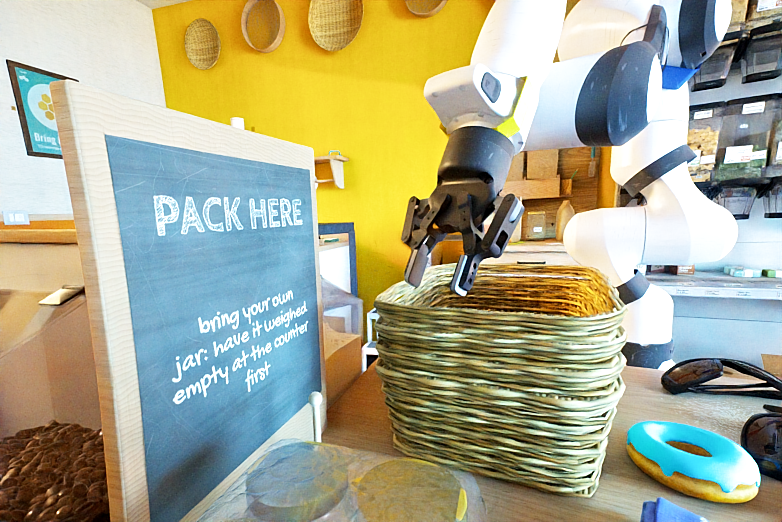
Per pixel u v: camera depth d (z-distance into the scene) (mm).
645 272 2391
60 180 2872
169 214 293
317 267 495
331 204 3194
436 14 2717
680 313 2430
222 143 342
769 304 2294
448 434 435
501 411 400
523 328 382
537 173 2580
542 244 2243
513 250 2215
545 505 394
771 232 2247
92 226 248
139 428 279
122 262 263
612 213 818
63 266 508
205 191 324
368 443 497
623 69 446
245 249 369
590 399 373
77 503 387
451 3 2676
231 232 352
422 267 471
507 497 404
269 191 401
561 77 487
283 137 3258
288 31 3107
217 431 344
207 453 335
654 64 452
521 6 454
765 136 1941
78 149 241
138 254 272
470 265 415
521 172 2599
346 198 3140
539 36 448
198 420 325
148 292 280
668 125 776
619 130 468
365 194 3078
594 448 393
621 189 2426
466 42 2675
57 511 376
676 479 405
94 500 386
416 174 2914
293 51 3116
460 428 428
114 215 258
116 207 259
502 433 407
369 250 3136
